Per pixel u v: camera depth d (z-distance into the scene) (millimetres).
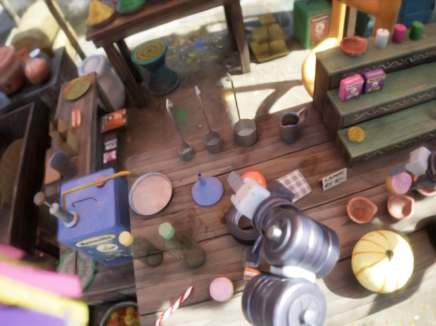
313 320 279
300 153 927
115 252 1127
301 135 962
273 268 338
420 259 681
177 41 2793
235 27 1985
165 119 2268
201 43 2694
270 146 965
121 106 2411
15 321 113
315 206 830
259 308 305
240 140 965
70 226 965
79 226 971
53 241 1899
